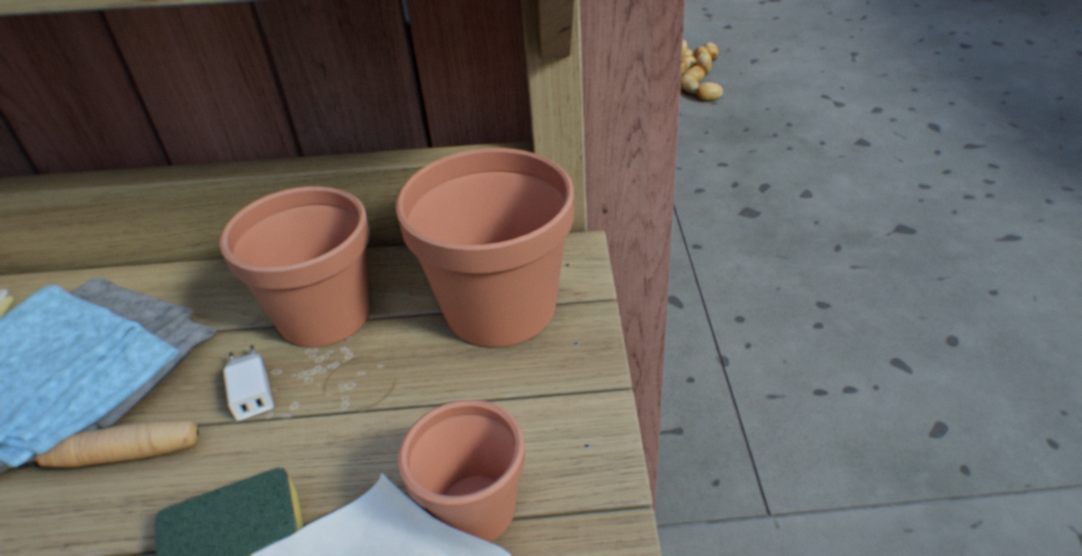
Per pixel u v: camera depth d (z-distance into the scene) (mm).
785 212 2261
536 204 732
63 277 813
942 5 3496
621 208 935
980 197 2293
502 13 764
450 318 704
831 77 2952
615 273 1003
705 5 3579
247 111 807
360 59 781
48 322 682
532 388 672
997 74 2932
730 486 1531
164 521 542
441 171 713
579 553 548
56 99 781
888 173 2410
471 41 780
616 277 1008
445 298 677
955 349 1807
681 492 1523
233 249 680
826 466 1561
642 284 1020
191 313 737
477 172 735
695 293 1990
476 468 589
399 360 703
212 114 806
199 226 806
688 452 1598
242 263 637
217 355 715
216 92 790
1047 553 1399
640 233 963
